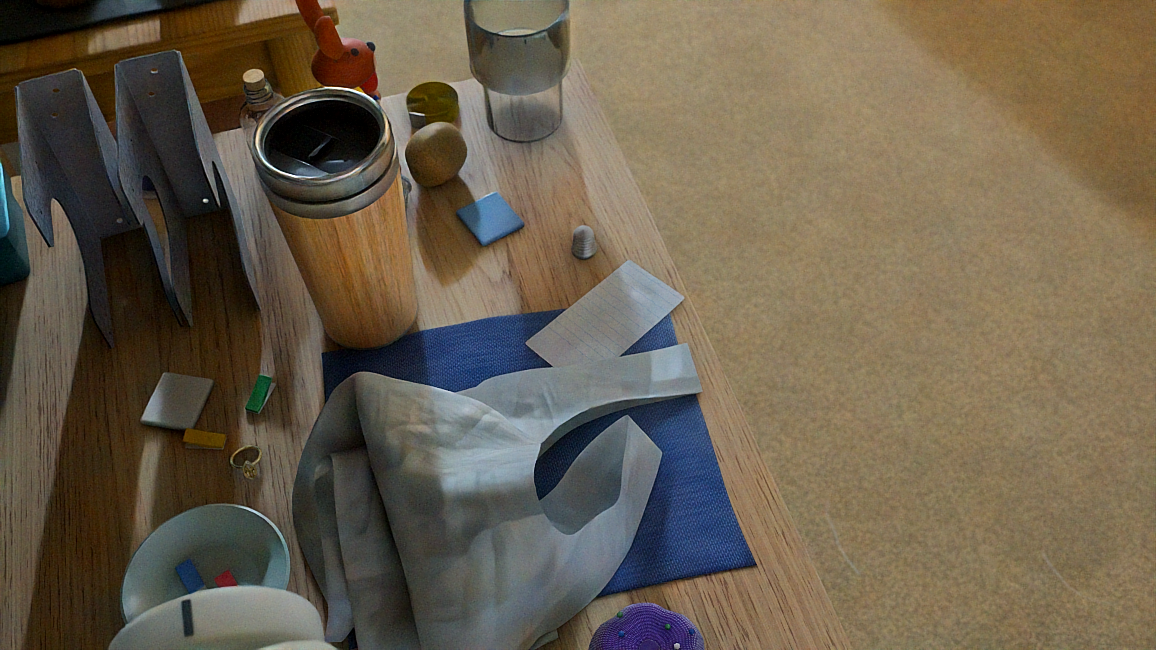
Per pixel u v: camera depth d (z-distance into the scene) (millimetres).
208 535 697
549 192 882
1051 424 1616
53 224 872
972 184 1903
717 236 1843
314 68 819
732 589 681
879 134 1979
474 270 836
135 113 773
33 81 742
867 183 1909
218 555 694
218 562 691
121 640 417
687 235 1846
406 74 2099
